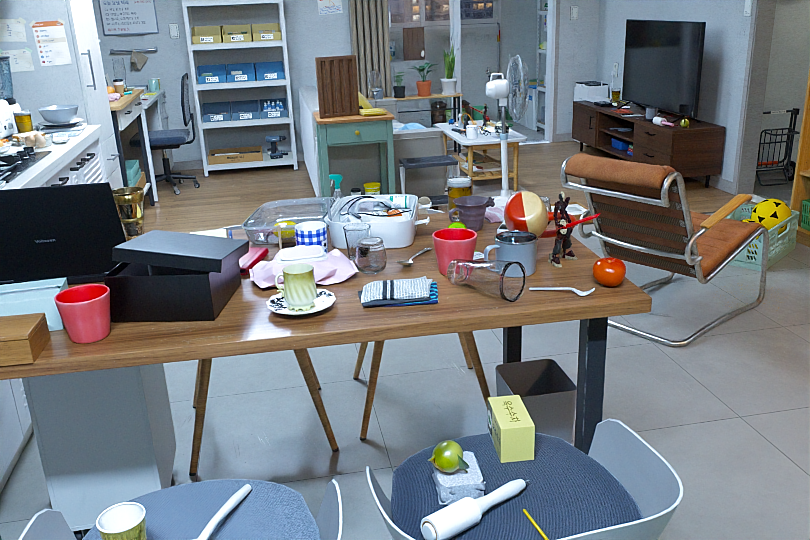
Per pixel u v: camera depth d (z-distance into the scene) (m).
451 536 1.262
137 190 2.156
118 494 2.006
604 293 1.668
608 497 1.372
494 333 3.234
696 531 2.006
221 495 1.422
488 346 3.116
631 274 3.841
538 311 1.592
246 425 2.603
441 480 1.374
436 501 1.380
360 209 2.192
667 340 3.049
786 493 2.141
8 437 2.261
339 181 4.503
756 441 2.391
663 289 3.632
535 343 3.125
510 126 8.295
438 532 1.240
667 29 5.487
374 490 1.313
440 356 3.046
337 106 4.312
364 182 4.788
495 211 2.304
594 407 1.780
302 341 1.527
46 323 1.535
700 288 3.626
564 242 1.877
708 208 4.933
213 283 1.599
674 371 2.849
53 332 1.583
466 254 1.775
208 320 1.604
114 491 2.001
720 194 5.254
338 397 2.762
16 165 2.798
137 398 1.928
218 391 2.841
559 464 1.474
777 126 5.480
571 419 2.241
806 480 2.193
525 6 8.538
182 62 6.496
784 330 3.149
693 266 2.970
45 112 3.609
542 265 1.856
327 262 1.789
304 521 1.343
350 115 4.359
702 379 2.783
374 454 2.406
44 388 1.869
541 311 1.593
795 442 2.377
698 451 2.352
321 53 6.687
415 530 1.308
